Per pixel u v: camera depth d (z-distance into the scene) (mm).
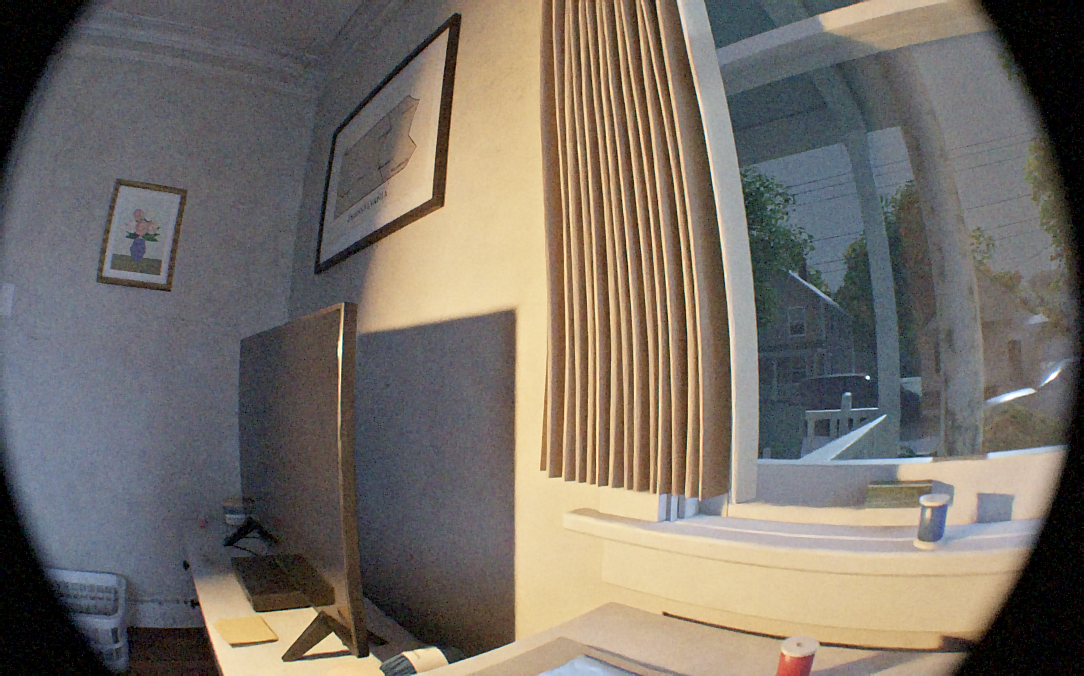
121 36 1205
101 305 1237
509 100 838
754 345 425
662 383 462
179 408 1427
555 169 622
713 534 456
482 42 937
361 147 1344
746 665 322
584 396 542
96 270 1225
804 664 261
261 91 1712
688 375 444
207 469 1469
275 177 1763
